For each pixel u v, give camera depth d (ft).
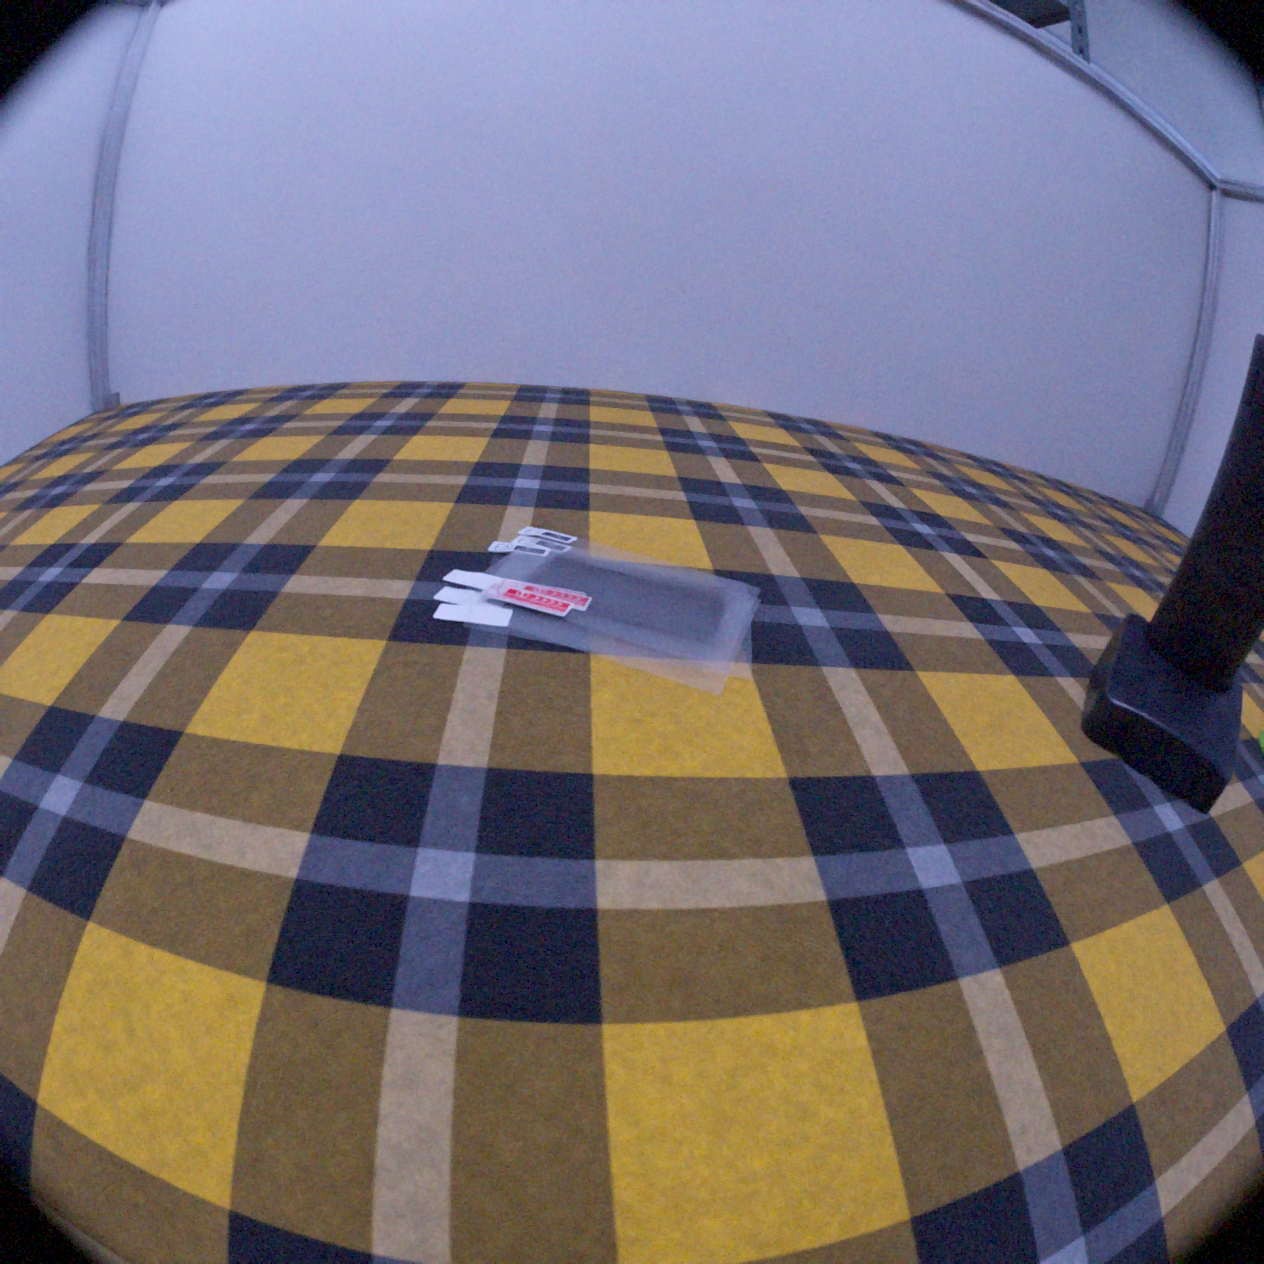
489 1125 0.263
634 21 1.166
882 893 0.442
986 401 1.980
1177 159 1.195
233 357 1.671
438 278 1.647
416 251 1.584
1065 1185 0.197
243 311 1.585
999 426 2.038
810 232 1.634
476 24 1.119
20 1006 0.187
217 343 1.628
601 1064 0.310
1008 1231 0.179
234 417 1.411
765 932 0.407
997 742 0.621
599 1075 0.303
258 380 1.739
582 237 1.620
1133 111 1.099
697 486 1.190
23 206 0.708
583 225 1.597
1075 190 1.435
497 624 0.684
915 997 0.359
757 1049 0.326
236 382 1.726
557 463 1.209
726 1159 0.258
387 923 0.370
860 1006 0.354
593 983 0.359
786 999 0.359
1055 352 1.851
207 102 1.052
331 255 1.540
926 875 0.458
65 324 1.241
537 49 1.210
